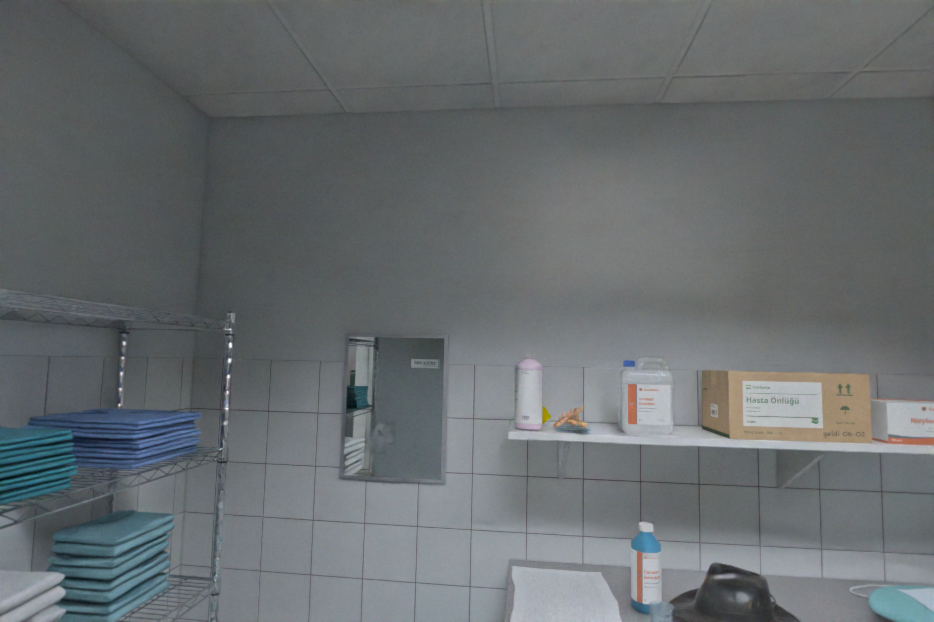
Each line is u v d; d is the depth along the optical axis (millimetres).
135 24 1611
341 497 2030
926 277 1871
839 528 1824
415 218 2104
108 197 1703
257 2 1501
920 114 1924
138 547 1433
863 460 1835
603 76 1851
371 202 2131
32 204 1437
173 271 2026
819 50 1662
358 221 2130
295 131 2197
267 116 2218
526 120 2090
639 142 2031
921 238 1884
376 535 2002
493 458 1979
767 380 1598
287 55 1765
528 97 2013
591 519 1920
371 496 2018
